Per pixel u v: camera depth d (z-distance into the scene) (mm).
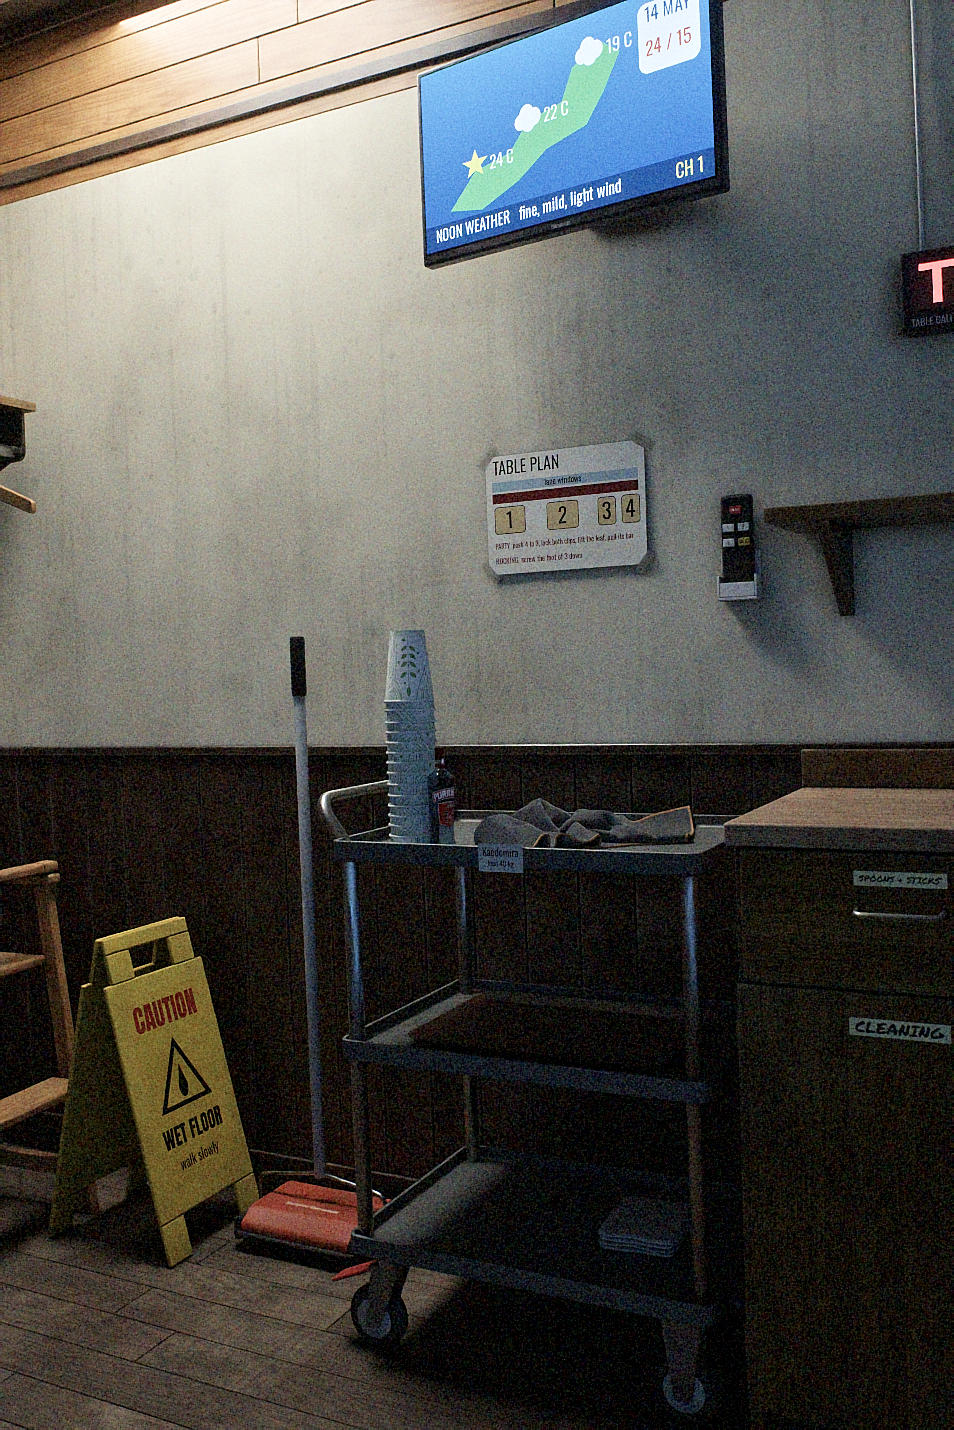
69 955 2785
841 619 1989
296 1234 2260
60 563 2746
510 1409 1782
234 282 2500
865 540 1966
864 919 1507
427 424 2314
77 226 2683
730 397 2054
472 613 2288
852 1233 1564
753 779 2064
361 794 2060
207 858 2593
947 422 1903
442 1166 2187
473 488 2276
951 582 1911
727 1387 1815
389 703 1924
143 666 2650
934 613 1924
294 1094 2518
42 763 2797
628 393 2134
